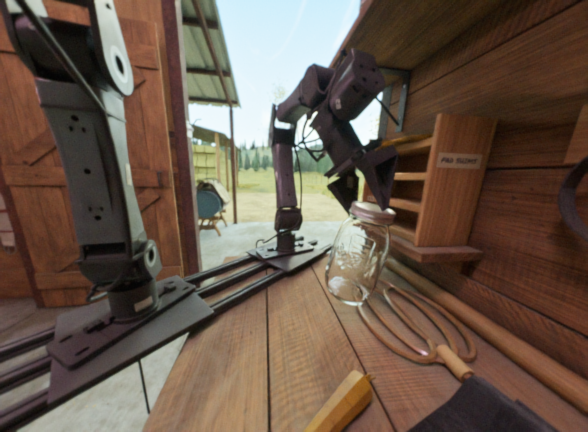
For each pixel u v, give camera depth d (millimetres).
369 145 301
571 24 260
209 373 260
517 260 316
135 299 297
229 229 3885
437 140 330
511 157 323
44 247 1427
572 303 260
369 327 340
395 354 296
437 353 285
